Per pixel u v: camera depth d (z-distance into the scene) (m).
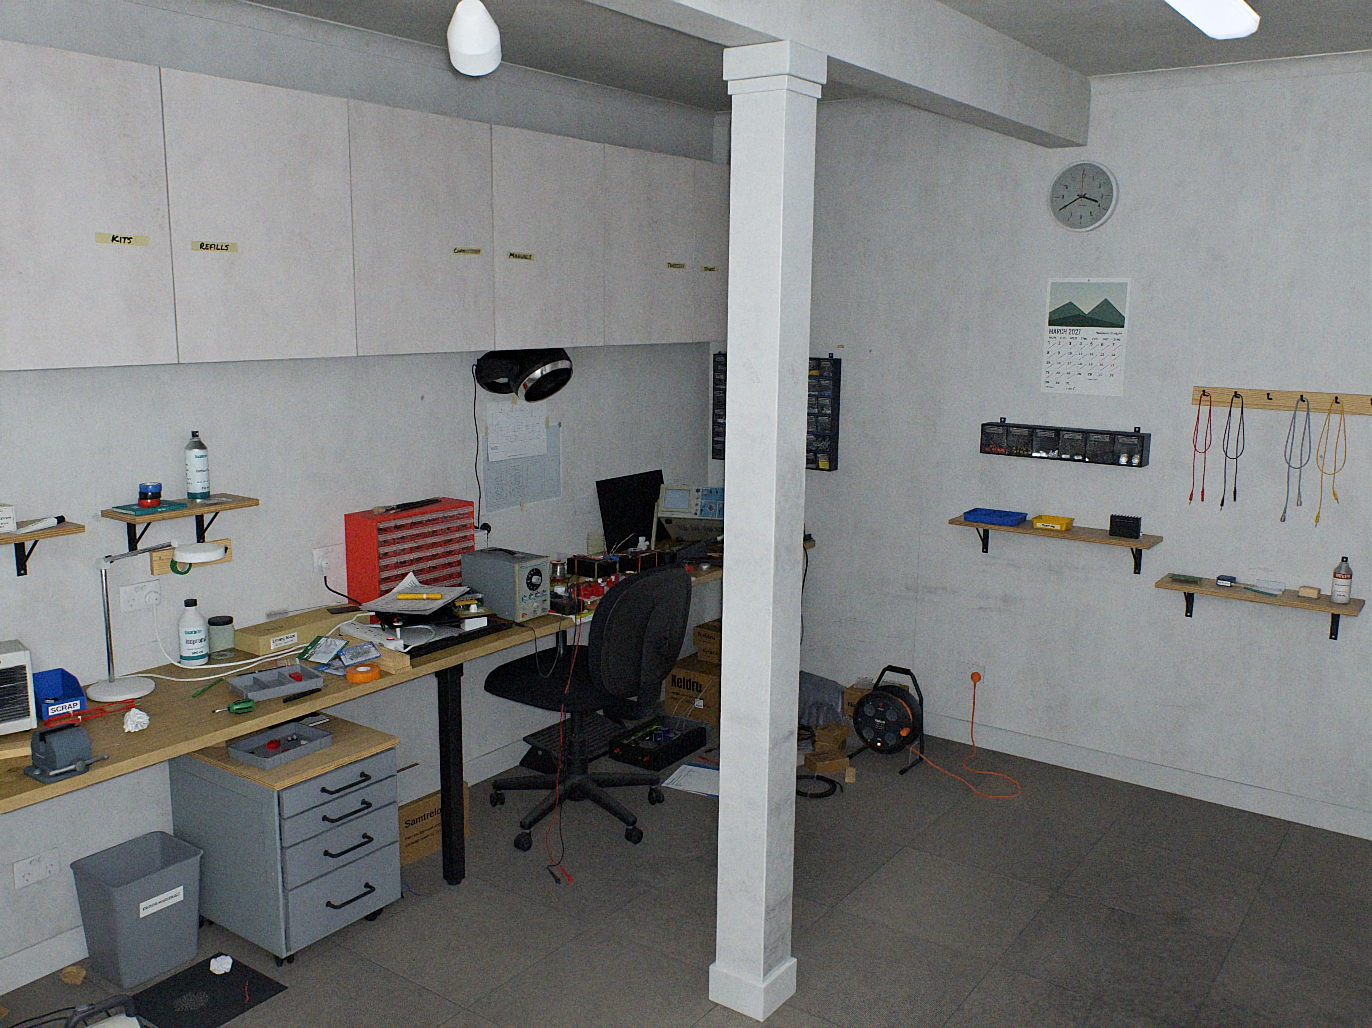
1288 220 3.882
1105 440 4.233
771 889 2.927
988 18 3.303
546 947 3.270
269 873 3.063
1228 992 3.096
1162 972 3.185
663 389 5.038
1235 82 3.917
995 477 4.589
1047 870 3.747
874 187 4.716
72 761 2.488
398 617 3.498
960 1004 3.029
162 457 3.219
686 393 5.178
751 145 2.631
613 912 3.460
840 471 4.983
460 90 3.931
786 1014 2.978
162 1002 2.988
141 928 3.043
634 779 4.148
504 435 4.283
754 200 2.646
